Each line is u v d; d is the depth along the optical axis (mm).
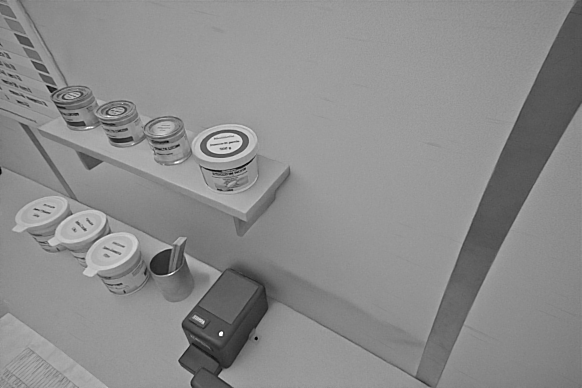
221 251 988
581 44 348
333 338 901
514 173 442
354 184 581
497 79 393
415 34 405
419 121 461
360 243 662
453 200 506
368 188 571
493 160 445
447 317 659
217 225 910
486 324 621
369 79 461
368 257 675
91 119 734
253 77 557
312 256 771
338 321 878
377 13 412
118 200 1136
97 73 771
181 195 912
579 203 430
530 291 536
